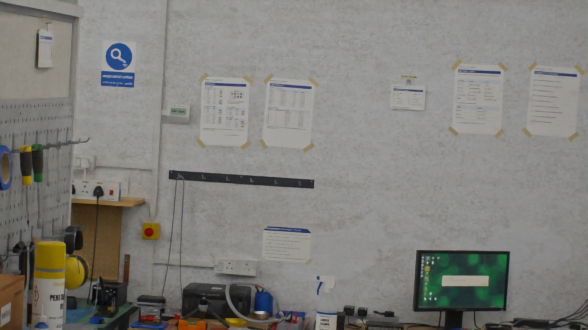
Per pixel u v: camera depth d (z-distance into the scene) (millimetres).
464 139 6306
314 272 6401
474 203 6316
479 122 6295
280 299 6422
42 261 3067
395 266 6364
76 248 4489
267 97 6381
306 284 6407
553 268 6297
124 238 6478
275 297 6310
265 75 6378
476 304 6185
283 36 6361
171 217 6452
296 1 6347
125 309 6256
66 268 4384
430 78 6307
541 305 6310
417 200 6340
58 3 4220
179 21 6403
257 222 6415
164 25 6396
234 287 6332
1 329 3025
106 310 6055
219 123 6408
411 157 6333
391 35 6314
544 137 6272
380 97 6333
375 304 6382
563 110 6257
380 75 6328
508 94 6278
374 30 6320
